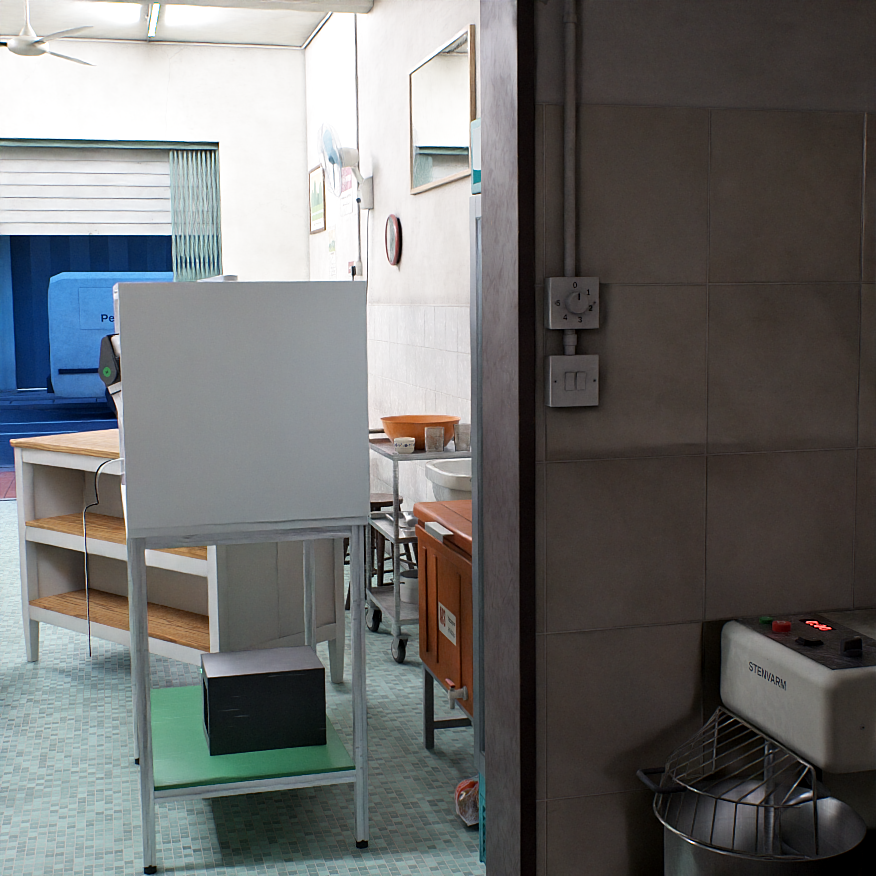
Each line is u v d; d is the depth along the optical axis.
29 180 9.306
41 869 3.264
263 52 9.399
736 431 2.268
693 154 2.193
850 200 2.277
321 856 3.322
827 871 1.880
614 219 2.170
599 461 2.208
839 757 1.837
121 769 3.955
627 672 2.262
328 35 8.498
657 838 2.311
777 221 2.246
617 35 2.144
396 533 4.958
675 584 2.268
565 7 2.095
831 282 2.286
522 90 2.098
